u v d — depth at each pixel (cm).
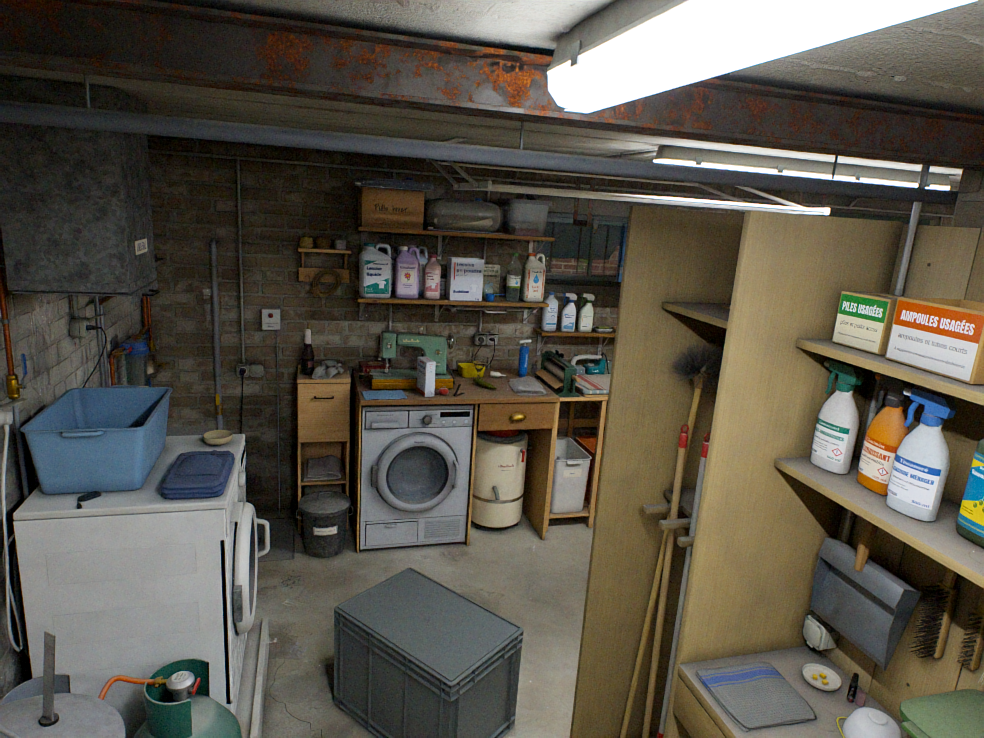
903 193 143.0
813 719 151.6
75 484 192.8
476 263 367.5
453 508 369.8
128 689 201.6
